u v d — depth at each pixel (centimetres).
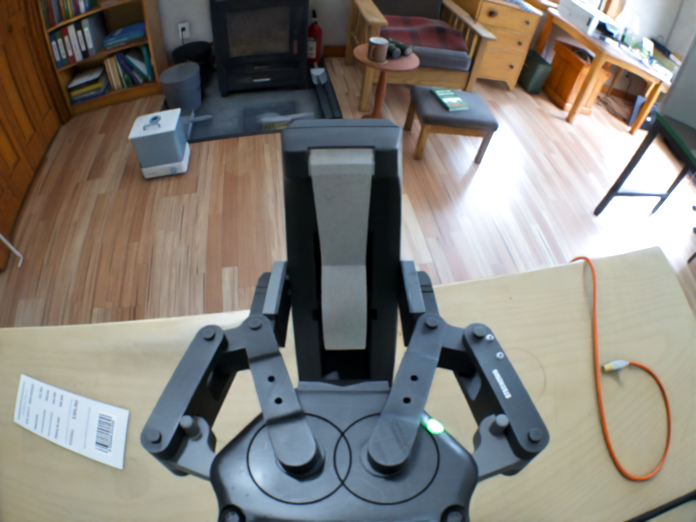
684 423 27.5
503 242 158.4
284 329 15.9
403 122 201.9
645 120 254.4
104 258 134.1
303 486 8.9
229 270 137.7
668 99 106.4
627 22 196.1
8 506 15.7
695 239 185.3
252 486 8.8
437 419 29.0
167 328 31.2
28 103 138.9
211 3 147.0
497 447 10.2
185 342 30.7
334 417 10.8
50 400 24.5
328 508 8.3
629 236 173.0
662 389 30.3
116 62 177.0
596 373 31.6
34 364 26.2
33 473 19.6
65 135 180.8
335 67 234.9
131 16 170.7
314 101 204.5
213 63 218.3
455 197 171.0
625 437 27.5
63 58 153.0
